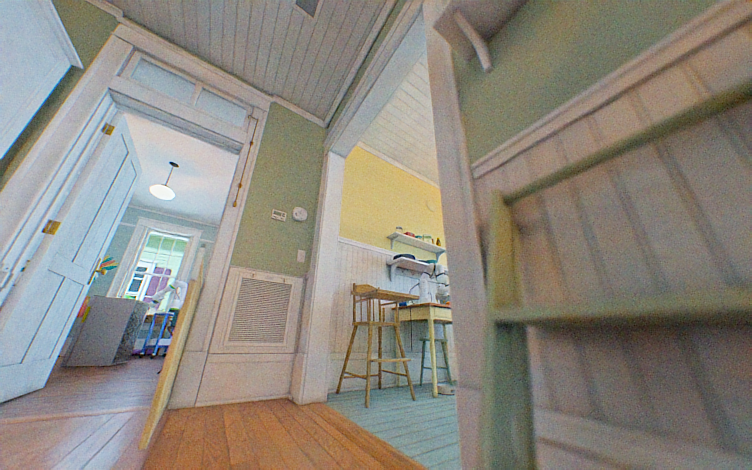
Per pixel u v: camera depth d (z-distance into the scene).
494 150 0.675
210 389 1.470
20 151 1.318
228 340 1.597
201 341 1.517
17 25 1.150
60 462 0.772
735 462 0.289
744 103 0.345
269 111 2.322
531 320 0.358
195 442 0.945
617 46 0.493
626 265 0.412
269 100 2.325
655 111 0.423
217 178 4.069
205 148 3.419
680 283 0.359
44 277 1.420
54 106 1.449
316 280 1.813
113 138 1.728
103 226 1.940
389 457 0.862
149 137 3.257
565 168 0.474
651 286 0.383
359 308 2.266
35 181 1.308
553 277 0.501
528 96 0.640
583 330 0.442
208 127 1.925
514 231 0.563
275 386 1.672
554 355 0.471
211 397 1.462
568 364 0.450
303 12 1.758
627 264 0.412
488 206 0.671
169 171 3.930
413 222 3.097
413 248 2.952
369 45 1.914
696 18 0.394
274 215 2.020
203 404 1.421
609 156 0.423
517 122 0.651
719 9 0.374
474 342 0.604
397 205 3.012
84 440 0.934
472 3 0.718
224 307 1.642
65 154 1.407
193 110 1.895
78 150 1.487
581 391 0.426
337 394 1.824
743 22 0.361
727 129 0.353
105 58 1.659
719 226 0.341
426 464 0.832
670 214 0.382
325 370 1.660
